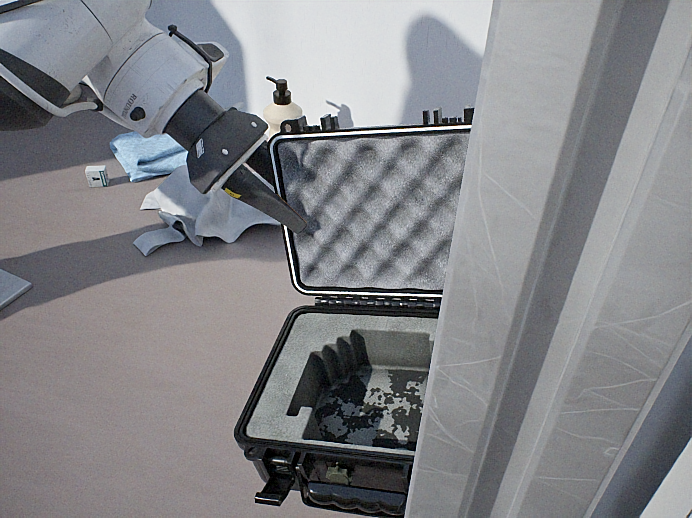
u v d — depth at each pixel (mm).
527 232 96
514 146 89
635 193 86
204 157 537
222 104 1237
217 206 956
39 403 709
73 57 450
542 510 134
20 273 884
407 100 1036
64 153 1151
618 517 170
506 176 93
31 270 890
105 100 549
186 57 551
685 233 85
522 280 102
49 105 445
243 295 860
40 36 427
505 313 108
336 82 1077
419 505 157
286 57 1105
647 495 148
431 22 938
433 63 974
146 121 542
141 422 692
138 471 645
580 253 104
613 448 114
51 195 1041
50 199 1032
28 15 421
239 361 766
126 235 960
